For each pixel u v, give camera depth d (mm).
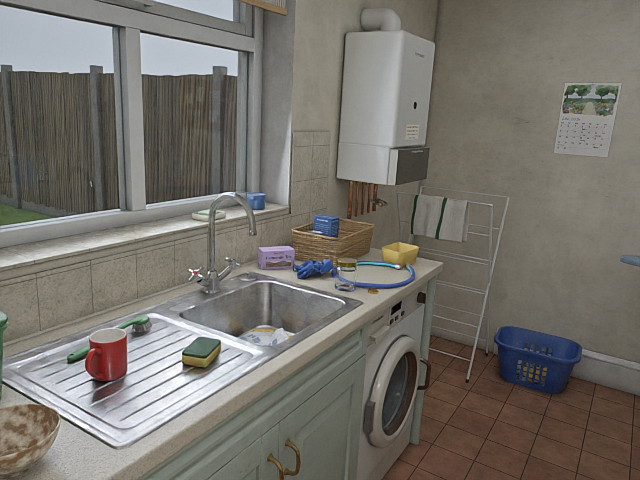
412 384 2212
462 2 3161
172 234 1686
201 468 1102
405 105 2353
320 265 1930
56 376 1153
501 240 3283
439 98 3338
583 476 2282
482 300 3419
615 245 2945
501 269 3316
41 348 1264
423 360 2203
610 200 2919
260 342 1698
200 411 1042
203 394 1098
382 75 2296
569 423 2677
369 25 2460
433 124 3389
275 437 1339
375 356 1881
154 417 1011
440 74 3308
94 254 1453
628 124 2811
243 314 1787
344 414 1689
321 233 2129
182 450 1040
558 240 3102
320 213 2444
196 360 1218
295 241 2100
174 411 1033
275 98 2157
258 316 1857
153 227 1705
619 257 2945
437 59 3302
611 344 3048
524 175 3141
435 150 3412
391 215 3191
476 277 3414
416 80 2410
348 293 1769
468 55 3195
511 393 2937
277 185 2232
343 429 1703
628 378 3011
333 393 1589
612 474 2308
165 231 1660
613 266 2970
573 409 2811
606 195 2926
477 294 3430
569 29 2882
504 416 2705
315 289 1780
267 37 2125
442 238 2954
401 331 2071
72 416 999
